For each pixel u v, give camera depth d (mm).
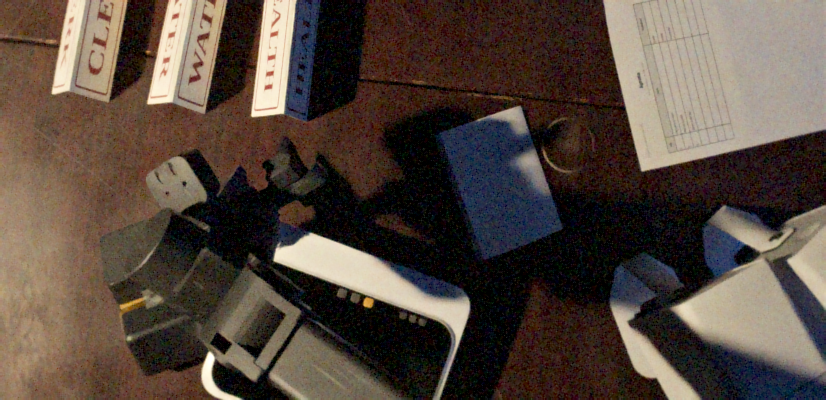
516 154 1030
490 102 1041
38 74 967
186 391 940
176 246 696
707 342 807
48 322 929
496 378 994
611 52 1074
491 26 1056
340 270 925
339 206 996
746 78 1095
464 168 1006
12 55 965
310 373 630
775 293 825
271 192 811
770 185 1081
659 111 1070
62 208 949
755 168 1081
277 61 956
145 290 893
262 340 653
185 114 985
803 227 928
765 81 1100
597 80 1066
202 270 696
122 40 986
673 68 1082
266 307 655
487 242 996
